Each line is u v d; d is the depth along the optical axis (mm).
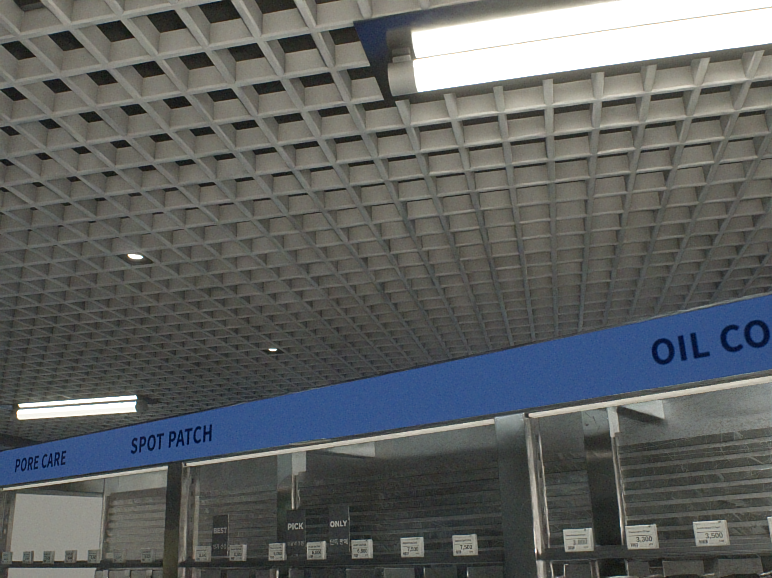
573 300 2417
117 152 1476
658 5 1067
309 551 1531
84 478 2096
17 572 2353
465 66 1124
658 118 1371
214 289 2244
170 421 1904
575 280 2232
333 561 1482
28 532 2411
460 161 1538
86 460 2098
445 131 1453
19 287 2151
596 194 1667
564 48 1098
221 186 1563
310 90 1306
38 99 1245
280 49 1194
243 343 2726
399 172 1559
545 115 1352
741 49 1169
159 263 1959
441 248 1928
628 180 1605
